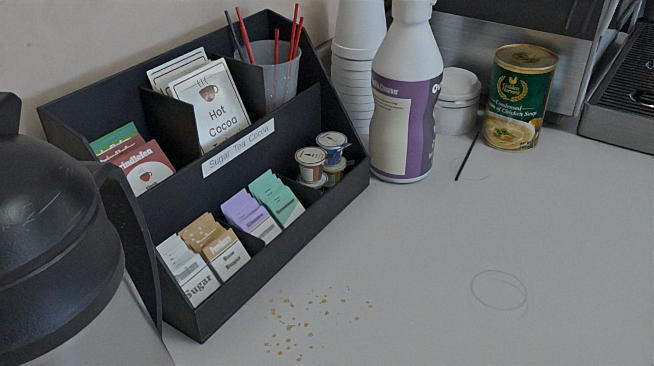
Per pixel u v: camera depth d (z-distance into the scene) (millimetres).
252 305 546
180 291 479
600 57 959
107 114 515
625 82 828
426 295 555
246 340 512
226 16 600
